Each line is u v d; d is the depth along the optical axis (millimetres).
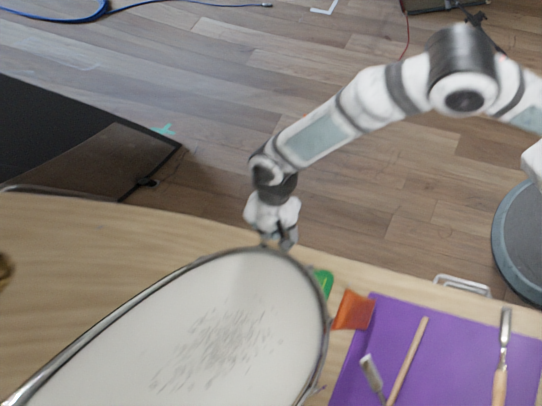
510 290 1771
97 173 1867
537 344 852
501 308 876
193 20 2425
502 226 1617
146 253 949
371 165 2029
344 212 1929
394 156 2047
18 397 713
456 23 2396
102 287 924
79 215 989
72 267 944
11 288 934
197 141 2100
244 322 736
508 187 1968
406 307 886
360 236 1881
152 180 1984
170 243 956
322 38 2370
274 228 761
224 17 2441
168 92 2221
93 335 740
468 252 1841
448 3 1914
